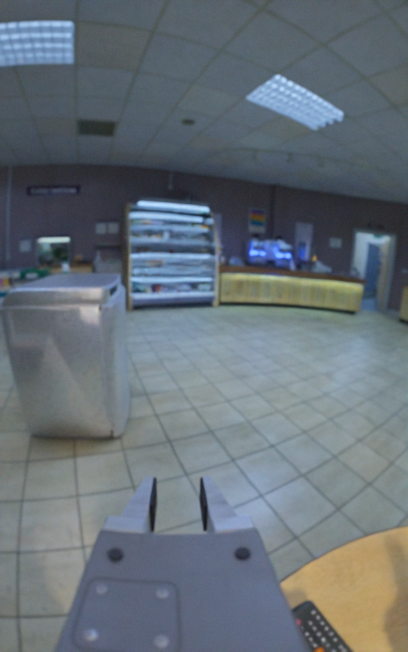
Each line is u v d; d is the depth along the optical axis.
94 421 1.410
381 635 0.113
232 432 1.633
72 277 1.623
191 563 0.069
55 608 0.470
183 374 2.440
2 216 4.088
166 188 5.290
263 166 4.498
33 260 4.605
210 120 2.801
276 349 3.156
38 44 1.107
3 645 0.254
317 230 5.923
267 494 1.116
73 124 2.711
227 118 2.708
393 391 2.050
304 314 5.116
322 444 1.466
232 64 1.606
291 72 1.587
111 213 4.996
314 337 3.666
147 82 1.931
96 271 4.644
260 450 1.455
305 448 1.445
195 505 1.059
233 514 0.111
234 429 1.665
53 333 1.228
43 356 1.248
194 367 2.599
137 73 1.768
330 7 0.740
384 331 4.116
